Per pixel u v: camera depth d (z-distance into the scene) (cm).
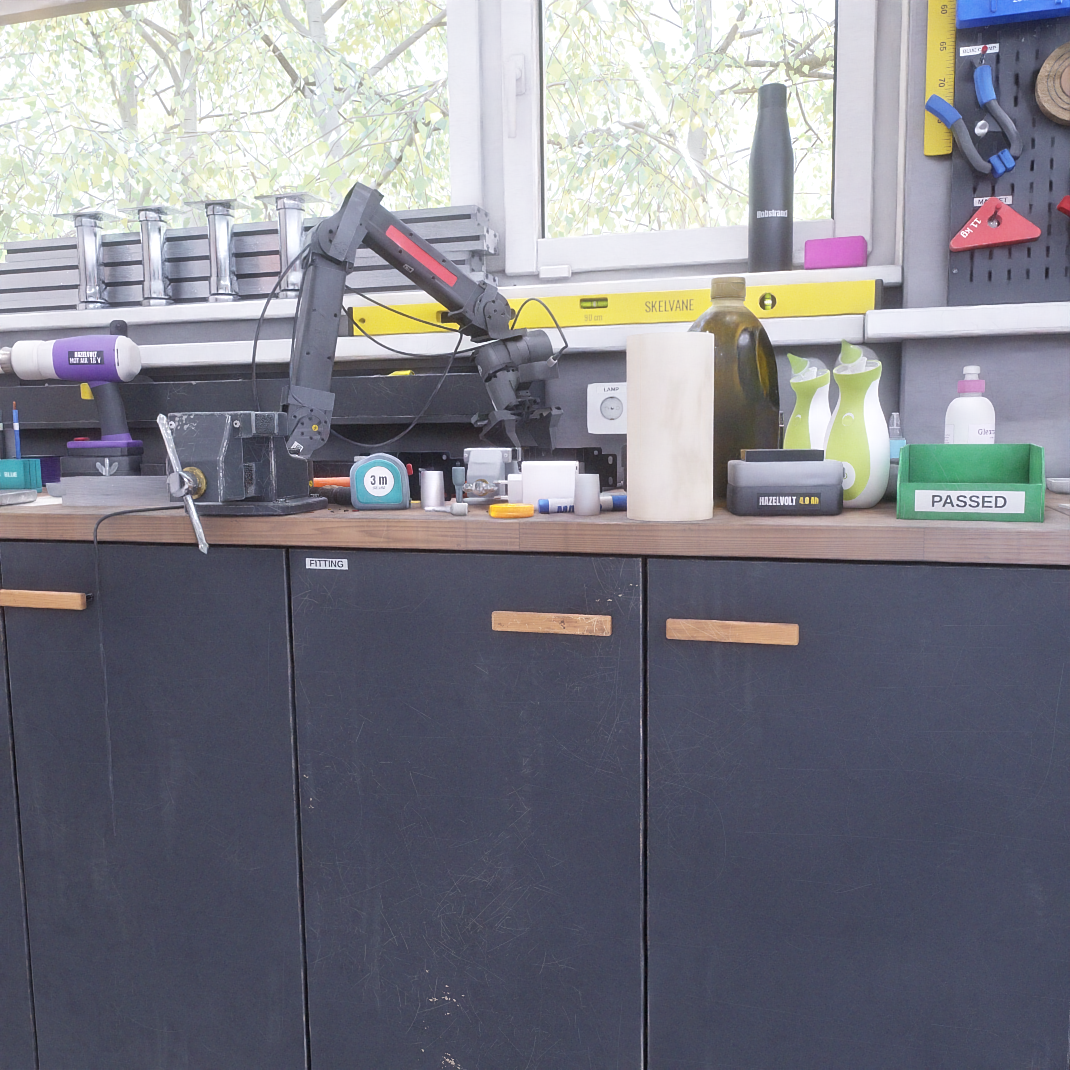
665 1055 114.1
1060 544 94.8
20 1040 142.7
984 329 141.5
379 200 138.4
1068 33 137.9
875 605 101.7
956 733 100.9
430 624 116.5
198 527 112.3
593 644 111.0
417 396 165.6
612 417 166.4
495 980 119.3
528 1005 118.4
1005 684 99.0
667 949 112.5
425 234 181.7
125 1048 137.2
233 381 175.4
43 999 140.5
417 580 116.3
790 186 161.7
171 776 129.7
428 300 174.3
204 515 122.3
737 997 110.8
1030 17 135.8
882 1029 106.5
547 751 114.0
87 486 139.3
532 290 168.7
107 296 199.7
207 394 177.2
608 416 166.5
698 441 106.6
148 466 175.6
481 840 117.8
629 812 112.0
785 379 161.3
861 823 104.6
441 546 113.3
